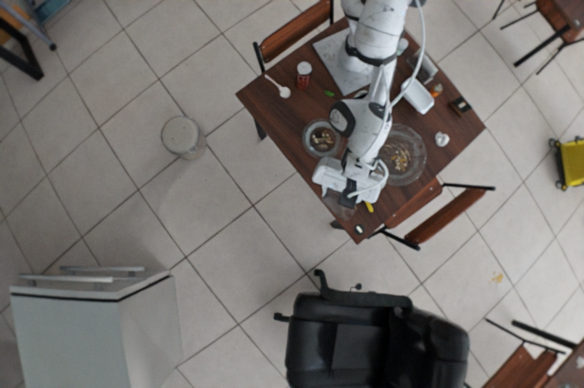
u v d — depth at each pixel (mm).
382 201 1451
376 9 795
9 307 2081
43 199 2179
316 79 1507
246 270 2147
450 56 2322
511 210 2203
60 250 2141
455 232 2183
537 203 2210
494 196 2212
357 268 2154
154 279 1775
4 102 2258
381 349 1619
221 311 2116
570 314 2112
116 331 1299
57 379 1262
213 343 2091
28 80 2278
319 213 2190
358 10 1143
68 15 2341
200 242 2163
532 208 2205
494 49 2338
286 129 1480
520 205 2207
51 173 2200
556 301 2126
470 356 2085
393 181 1461
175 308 2056
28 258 2129
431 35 2338
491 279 2148
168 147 1947
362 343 1622
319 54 1510
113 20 2332
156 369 1588
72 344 1286
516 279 2148
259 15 2337
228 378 2064
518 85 2309
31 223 2158
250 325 2108
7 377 2012
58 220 2164
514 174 2231
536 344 1546
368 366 1594
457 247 2172
